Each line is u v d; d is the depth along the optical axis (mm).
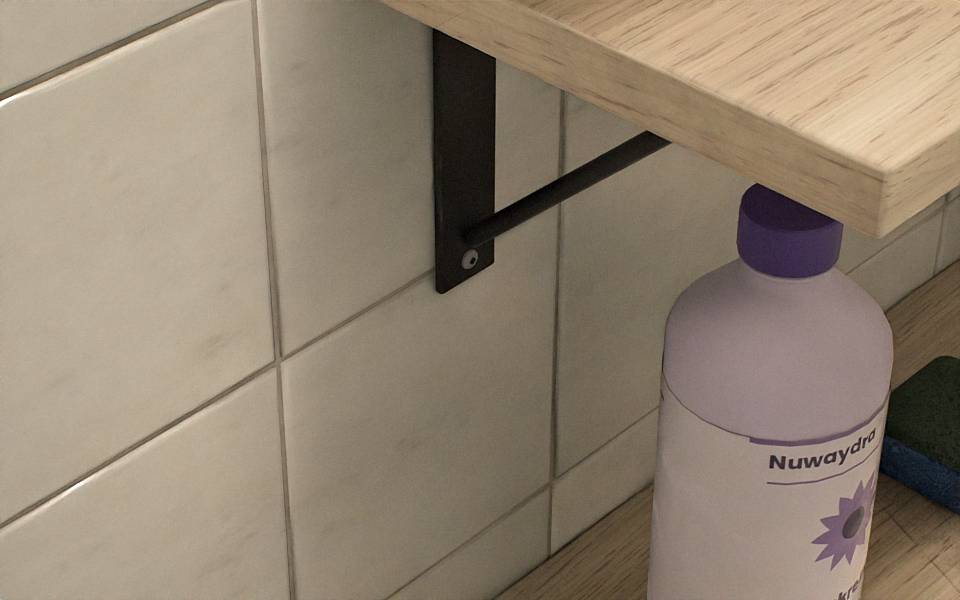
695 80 637
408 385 864
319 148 764
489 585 976
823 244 791
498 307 888
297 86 742
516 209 810
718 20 664
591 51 660
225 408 786
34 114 661
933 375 1058
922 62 644
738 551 846
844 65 643
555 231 895
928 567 998
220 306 761
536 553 995
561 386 949
